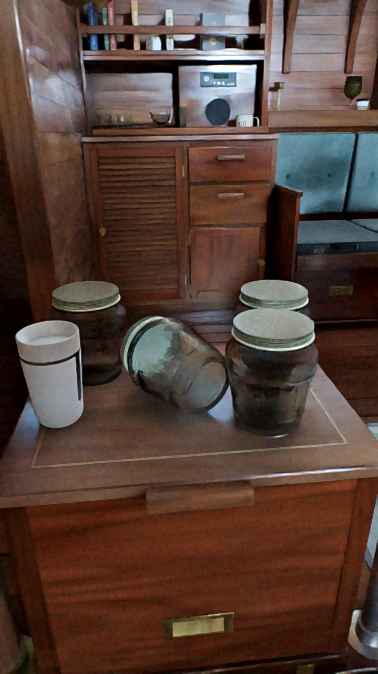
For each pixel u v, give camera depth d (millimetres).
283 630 738
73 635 692
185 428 672
